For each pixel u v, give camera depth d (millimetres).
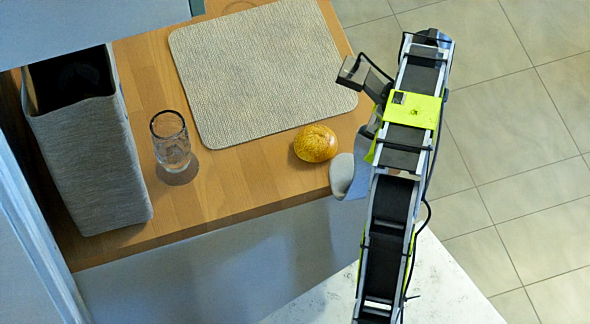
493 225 2872
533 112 3044
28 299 1680
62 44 1366
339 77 1668
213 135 1952
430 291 1788
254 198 1890
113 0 1328
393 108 1468
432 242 1832
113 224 1839
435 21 3208
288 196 1891
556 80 3095
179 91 2004
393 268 1555
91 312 2016
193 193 1898
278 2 2098
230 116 1971
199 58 2037
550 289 2778
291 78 2010
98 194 1748
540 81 3095
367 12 3230
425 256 1819
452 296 1782
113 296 1991
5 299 1656
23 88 1559
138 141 1953
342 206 1983
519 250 2834
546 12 3216
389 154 1394
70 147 1617
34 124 1538
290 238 2024
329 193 1925
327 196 1934
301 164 1922
